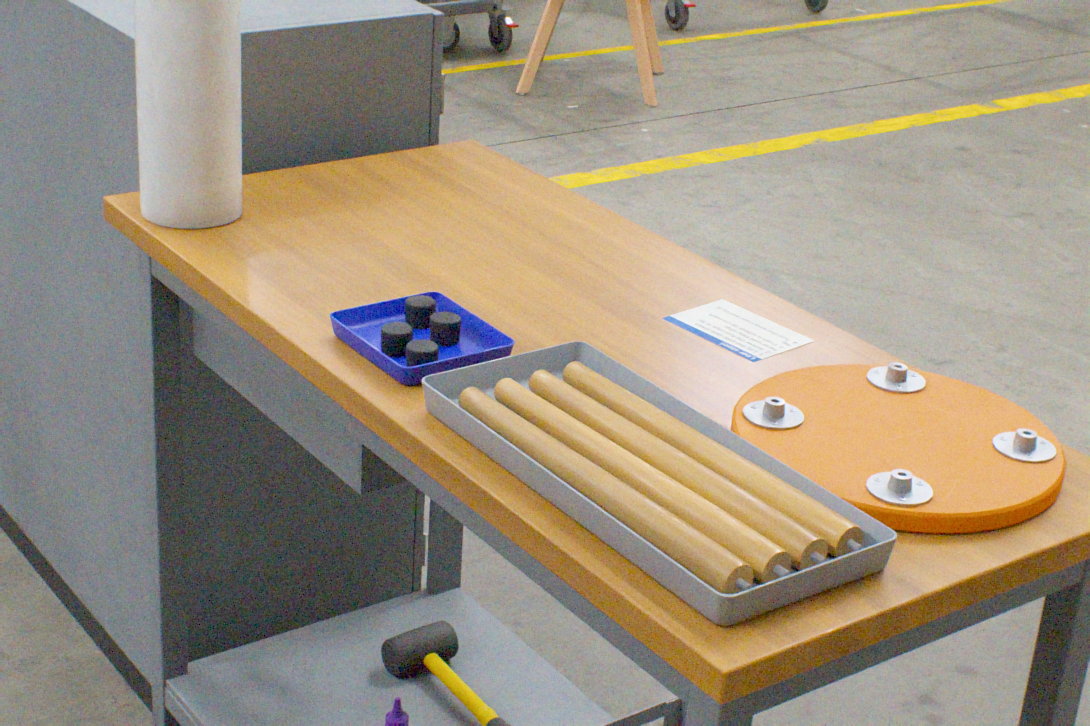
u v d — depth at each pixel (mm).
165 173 2136
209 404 2548
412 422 1733
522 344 1917
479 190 2359
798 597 1471
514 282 2075
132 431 2580
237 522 2657
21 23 2623
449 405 1705
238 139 2167
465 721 2463
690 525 1513
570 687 2552
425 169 2423
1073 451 1765
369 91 2508
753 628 1439
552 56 6422
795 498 1567
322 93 2465
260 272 2055
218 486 2612
